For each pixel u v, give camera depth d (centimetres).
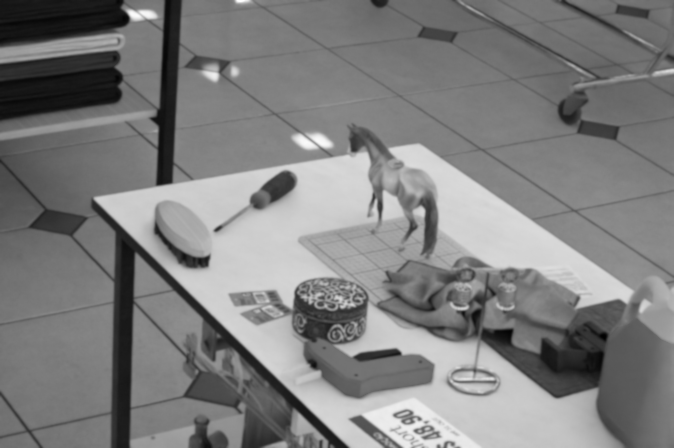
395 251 257.3
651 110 498.3
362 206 271.1
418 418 216.3
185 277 245.1
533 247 263.0
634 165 460.3
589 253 409.9
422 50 526.8
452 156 455.3
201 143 449.5
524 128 477.1
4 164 428.6
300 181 277.6
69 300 368.6
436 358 230.4
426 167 286.7
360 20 547.2
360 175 281.6
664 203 439.7
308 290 233.2
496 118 482.0
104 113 384.6
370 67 509.9
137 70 492.9
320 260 253.3
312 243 257.5
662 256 411.6
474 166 450.6
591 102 499.6
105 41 379.4
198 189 271.8
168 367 347.3
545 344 229.5
